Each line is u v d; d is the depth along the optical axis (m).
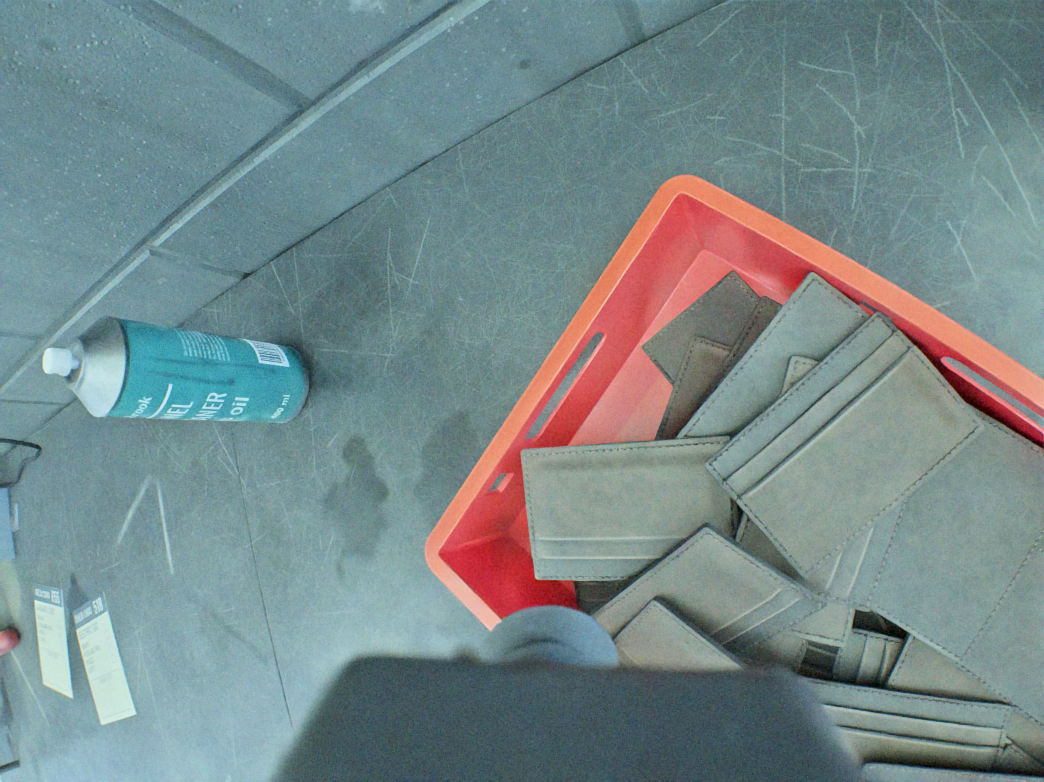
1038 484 0.213
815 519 0.231
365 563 0.419
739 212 0.244
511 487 0.324
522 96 0.381
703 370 0.304
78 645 0.627
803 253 0.230
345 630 0.425
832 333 0.236
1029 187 0.248
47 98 0.258
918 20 0.274
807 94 0.302
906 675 0.234
